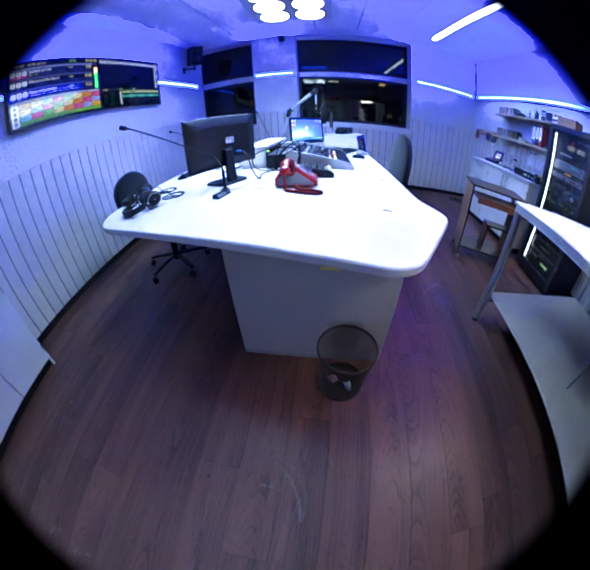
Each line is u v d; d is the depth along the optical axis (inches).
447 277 70.37
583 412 18.76
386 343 52.22
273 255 27.46
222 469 32.61
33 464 23.65
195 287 72.04
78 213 66.38
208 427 38.74
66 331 57.25
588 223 36.75
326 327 44.43
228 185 51.43
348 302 40.08
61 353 50.19
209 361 50.69
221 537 23.14
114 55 54.08
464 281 68.29
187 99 120.29
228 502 28.07
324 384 41.02
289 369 48.70
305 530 24.42
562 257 47.74
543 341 34.92
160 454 33.64
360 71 116.33
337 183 48.31
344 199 39.53
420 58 95.01
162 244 98.09
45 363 44.30
